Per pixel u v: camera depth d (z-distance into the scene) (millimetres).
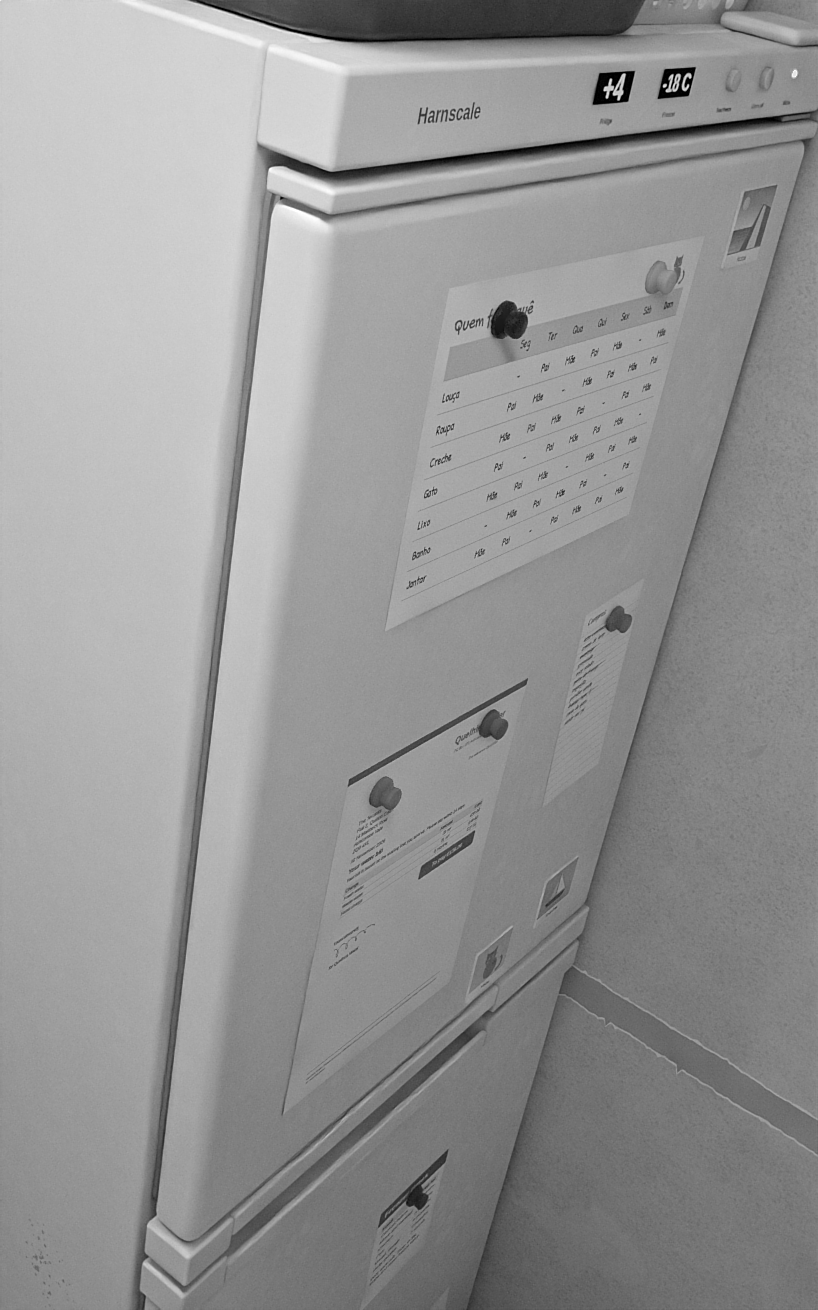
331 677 858
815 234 1122
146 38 705
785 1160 1434
